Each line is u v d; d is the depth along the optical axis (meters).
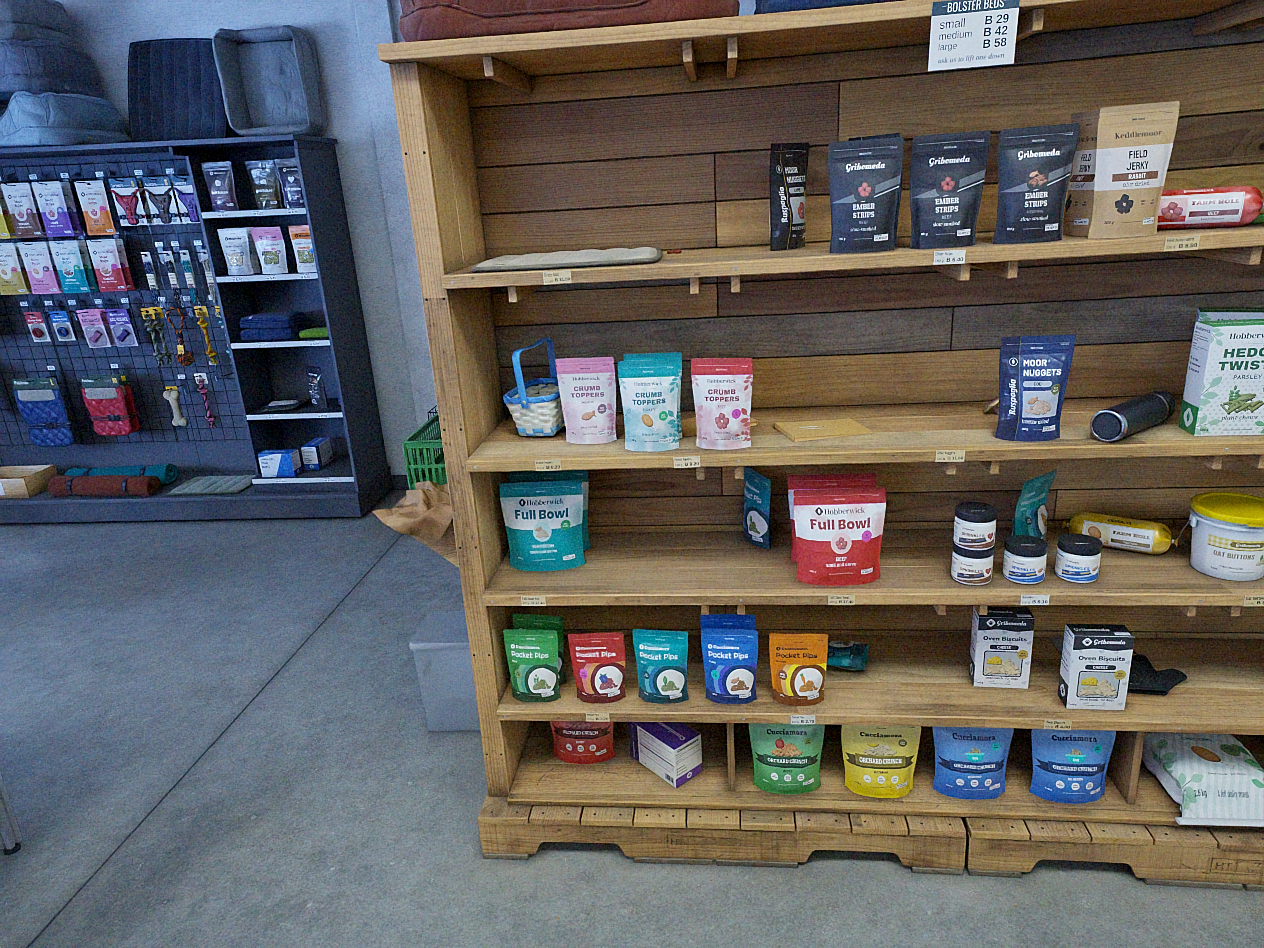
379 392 5.151
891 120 2.064
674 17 1.686
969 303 2.183
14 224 4.777
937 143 1.764
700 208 2.171
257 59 4.545
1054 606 2.431
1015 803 2.234
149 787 2.750
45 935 2.230
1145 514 2.318
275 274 4.593
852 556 2.061
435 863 2.359
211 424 5.075
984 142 1.750
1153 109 1.717
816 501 2.064
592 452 2.041
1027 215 1.773
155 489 5.026
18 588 4.272
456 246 2.013
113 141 4.577
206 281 5.000
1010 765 2.372
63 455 5.464
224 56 4.457
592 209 2.199
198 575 4.287
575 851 2.367
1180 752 2.242
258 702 3.168
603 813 2.304
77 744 2.998
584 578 2.211
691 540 2.403
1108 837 2.141
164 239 4.944
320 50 4.558
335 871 2.356
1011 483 2.325
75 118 4.325
